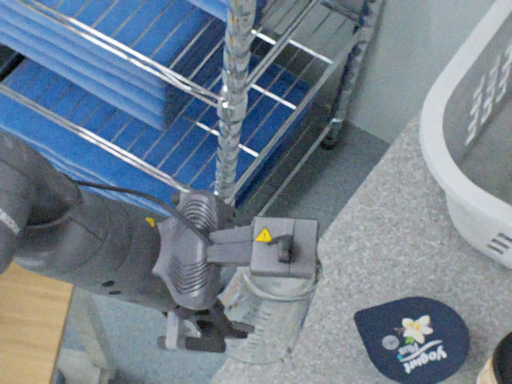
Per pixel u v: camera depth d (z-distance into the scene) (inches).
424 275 56.32
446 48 74.69
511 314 55.87
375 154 95.22
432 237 56.94
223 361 90.26
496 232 51.24
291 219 34.38
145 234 35.35
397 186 57.70
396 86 83.05
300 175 95.29
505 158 58.23
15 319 58.01
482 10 68.51
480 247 55.78
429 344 52.85
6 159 30.57
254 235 34.28
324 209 94.46
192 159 81.34
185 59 65.48
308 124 96.53
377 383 54.57
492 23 48.89
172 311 38.42
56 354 57.58
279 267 34.04
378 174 57.86
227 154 62.24
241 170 81.26
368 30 75.18
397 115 87.07
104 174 80.99
